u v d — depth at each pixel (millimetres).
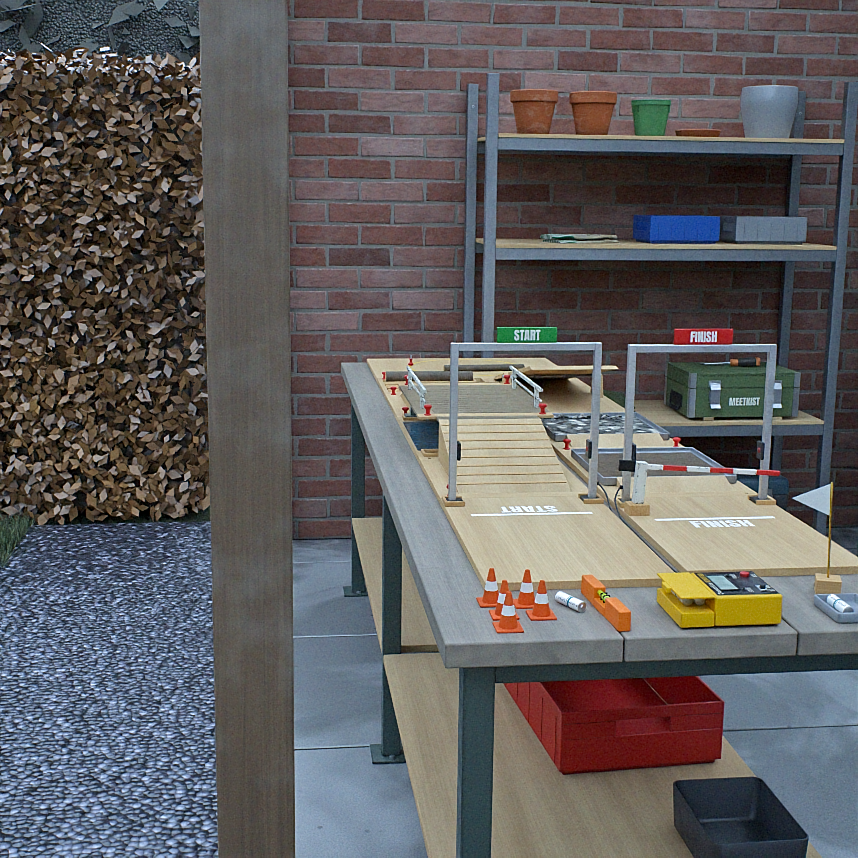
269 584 1387
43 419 4637
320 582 3975
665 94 4322
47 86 4424
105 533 4531
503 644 1473
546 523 1952
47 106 4460
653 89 4313
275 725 1419
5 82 4340
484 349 2020
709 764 2200
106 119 4495
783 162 4420
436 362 3741
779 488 4269
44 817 2496
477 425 2368
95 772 2689
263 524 1373
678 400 4201
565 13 4227
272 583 1387
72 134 4490
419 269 4332
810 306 4533
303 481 4422
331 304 4314
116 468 4696
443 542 1883
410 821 2484
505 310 4397
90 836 2425
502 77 4240
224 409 1344
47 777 2664
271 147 1298
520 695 2387
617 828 1976
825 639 1524
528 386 3307
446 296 4358
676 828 1964
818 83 4381
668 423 4077
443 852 1898
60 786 2625
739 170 4403
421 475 2320
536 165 4312
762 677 3243
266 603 1391
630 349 2020
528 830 1966
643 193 4376
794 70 4362
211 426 1345
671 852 1906
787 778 2684
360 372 3601
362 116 4208
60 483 4723
